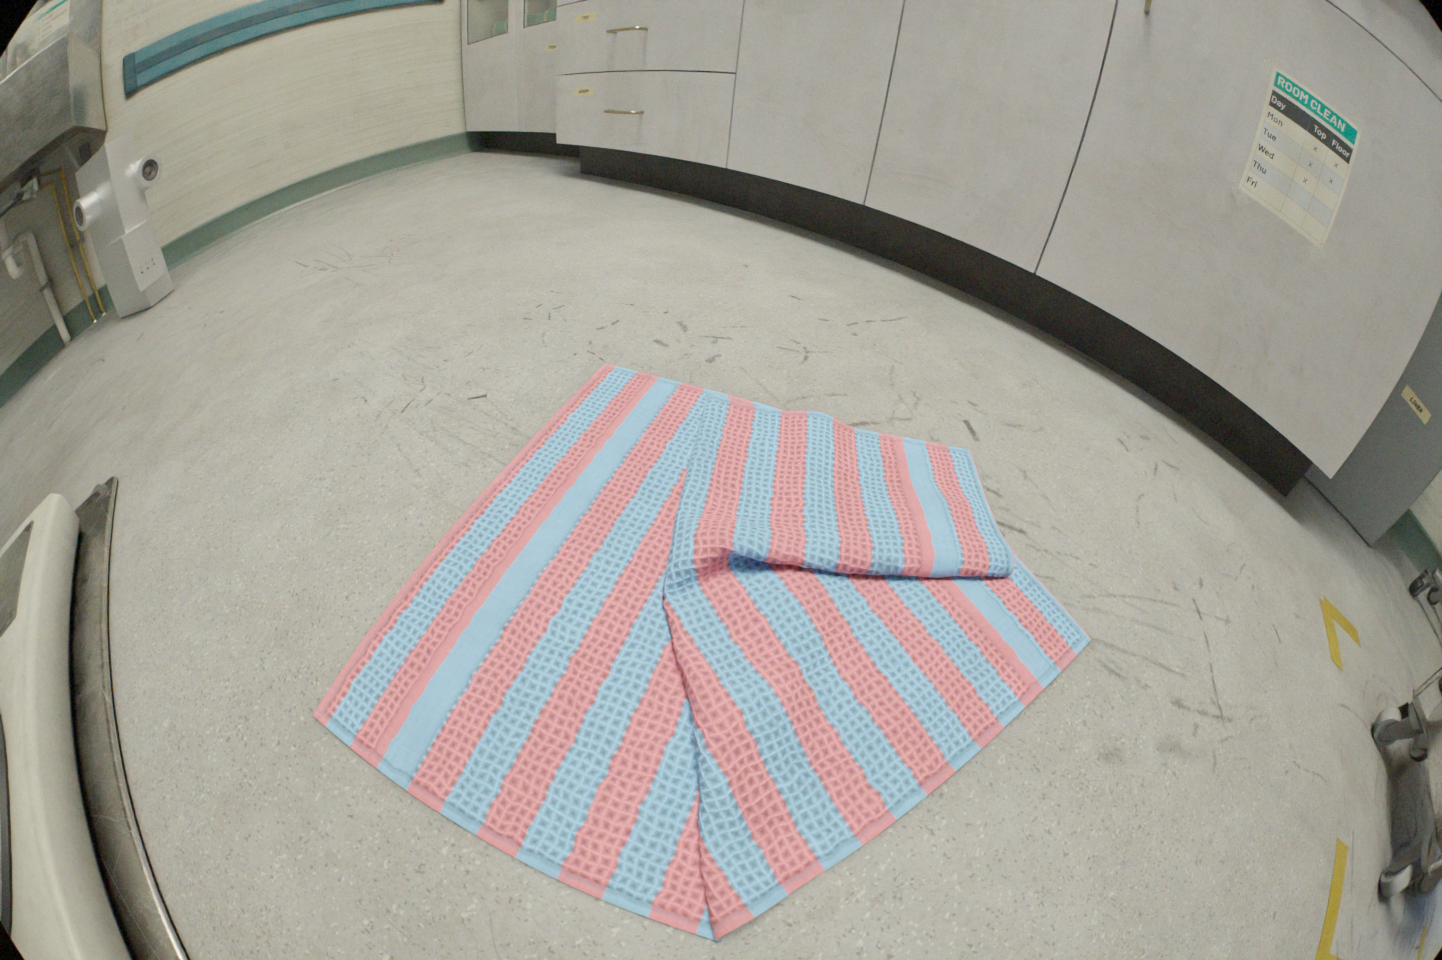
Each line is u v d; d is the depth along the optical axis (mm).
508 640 264
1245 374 430
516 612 278
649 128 873
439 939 145
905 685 267
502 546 310
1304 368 351
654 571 310
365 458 356
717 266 689
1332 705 227
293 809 167
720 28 643
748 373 486
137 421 355
